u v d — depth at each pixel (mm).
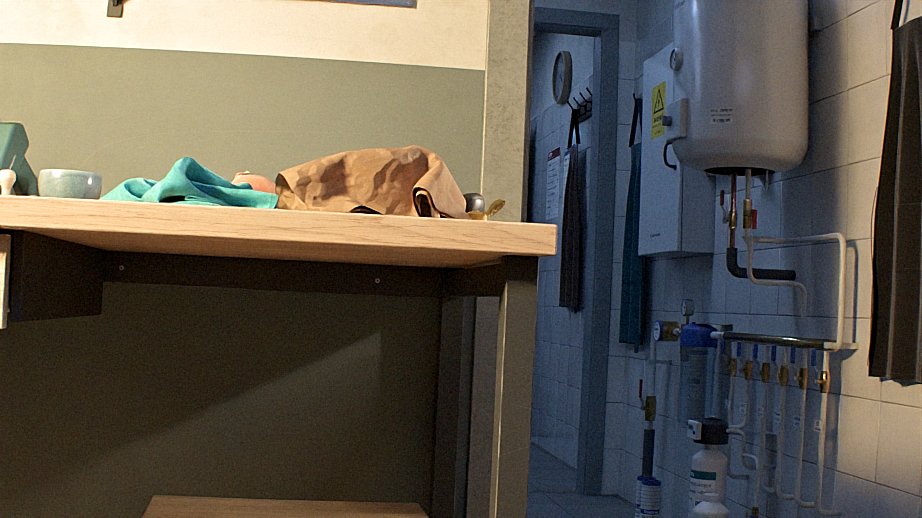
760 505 3085
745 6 2753
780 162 2795
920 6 2341
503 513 1147
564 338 5591
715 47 2780
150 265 1622
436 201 1203
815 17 2845
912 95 2308
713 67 2781
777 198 3112
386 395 1700
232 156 1685
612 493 4498
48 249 1223
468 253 1173
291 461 1675
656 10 4334
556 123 6027
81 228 1069
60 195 1394
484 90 1738
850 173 2671
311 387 1685
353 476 1687
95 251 1517
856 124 2646
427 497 1702
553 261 5934
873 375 2419
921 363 2185
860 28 2632
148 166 1666
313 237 1101
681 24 2890
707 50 2796
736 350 3355
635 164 4405
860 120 2626
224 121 1685
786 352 2843
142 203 1079
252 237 1093
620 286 4543
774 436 3031
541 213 6298
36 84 1646
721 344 3209
